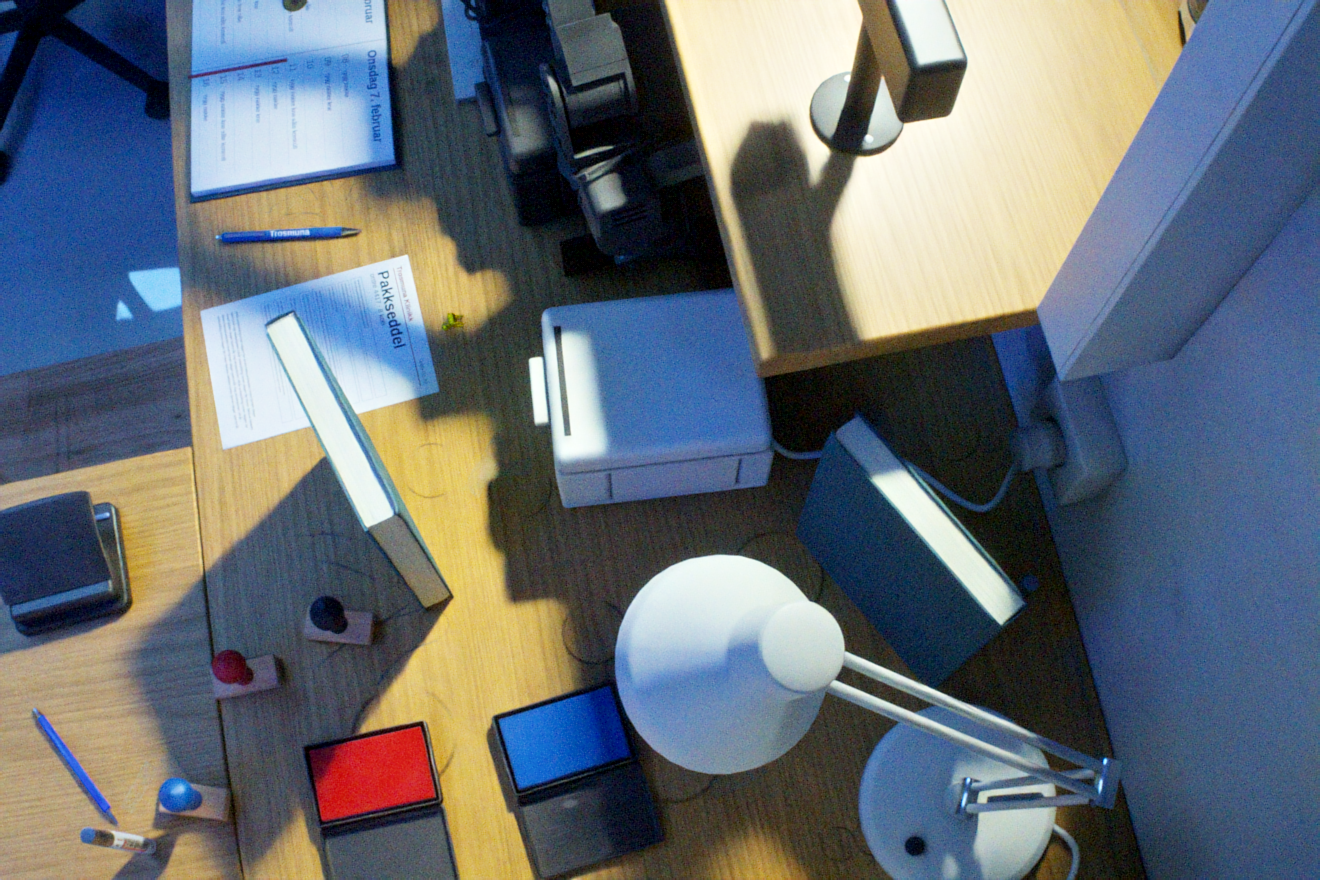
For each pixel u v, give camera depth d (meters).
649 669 0.793
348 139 1.343
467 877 1.113
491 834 1.125
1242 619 0.858
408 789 1.125
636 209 1.070
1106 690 1.138
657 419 1.112
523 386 1.263
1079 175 0.945
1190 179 0.648
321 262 1.310
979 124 0.960
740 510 1.220
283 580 1.202
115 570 1.184
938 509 0.950
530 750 1.136
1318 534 0.742
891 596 1.082
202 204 1.335
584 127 1.091
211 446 1.247
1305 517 0.754
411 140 1.356
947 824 1.102
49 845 1.121
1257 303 0.766
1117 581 1.072
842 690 0.762
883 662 1.171
